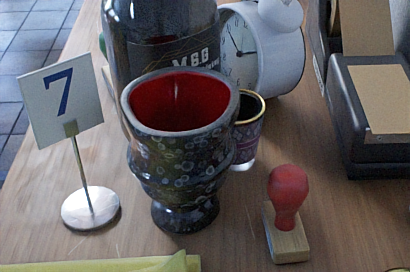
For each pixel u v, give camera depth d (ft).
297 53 1.619
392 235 1.330
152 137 1.105
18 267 1.274
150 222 1.394
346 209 1.404
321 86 1.797
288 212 1.226
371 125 1.365
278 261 1.253
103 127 1.722
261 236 1.343
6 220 1.419
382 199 1.427
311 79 1.897
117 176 1.537
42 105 1.181
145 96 1.284
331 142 1.620
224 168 1.221
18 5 9.126
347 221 1.371
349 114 1.430
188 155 1.140
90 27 2.277
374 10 1.674
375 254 1.286
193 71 1.297
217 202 1.399
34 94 1.156
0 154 6.029
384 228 1.348
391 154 1.413
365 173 1.457
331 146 1.606
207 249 1.317
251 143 1.467
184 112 1.347
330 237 1.332
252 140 1.461
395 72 1.555
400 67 1.575
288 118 1.723
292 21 1.524
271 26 1.528
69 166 1.579
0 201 1.476
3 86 7.131
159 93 1.308
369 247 1.303
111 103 1.827
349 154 1.435
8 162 5.906
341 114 1.510
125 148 1.635
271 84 1.622
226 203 1.437
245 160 1.506
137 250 1.323
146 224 1.389
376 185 1.469
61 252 1.327
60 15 8.759
